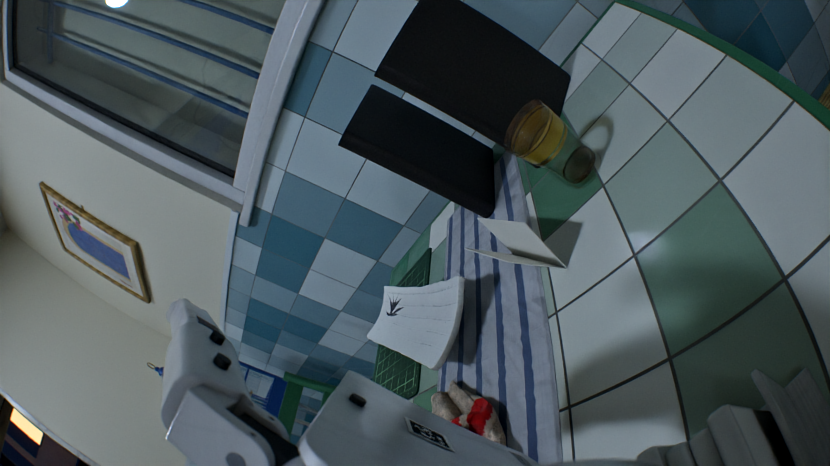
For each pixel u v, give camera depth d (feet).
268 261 3.181
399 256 2.969
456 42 1.168
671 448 0.206
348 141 1.325
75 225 3.108
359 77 1.919
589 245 0.907
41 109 1.917
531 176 1.353
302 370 5.024
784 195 0.407
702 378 0.459
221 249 3.131
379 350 2.088
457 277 1.213
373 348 4.196
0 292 2.985
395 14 1.644
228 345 0.260
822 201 0.320
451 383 1.171
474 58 1.190
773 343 0.352
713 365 0.450
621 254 0.785
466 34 1.182
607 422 0.605
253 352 4.810
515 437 0.818
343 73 1.904
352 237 2.855
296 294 3.521
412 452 0.207
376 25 1.693
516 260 0.968
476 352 1.180
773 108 0.451
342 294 3.432
